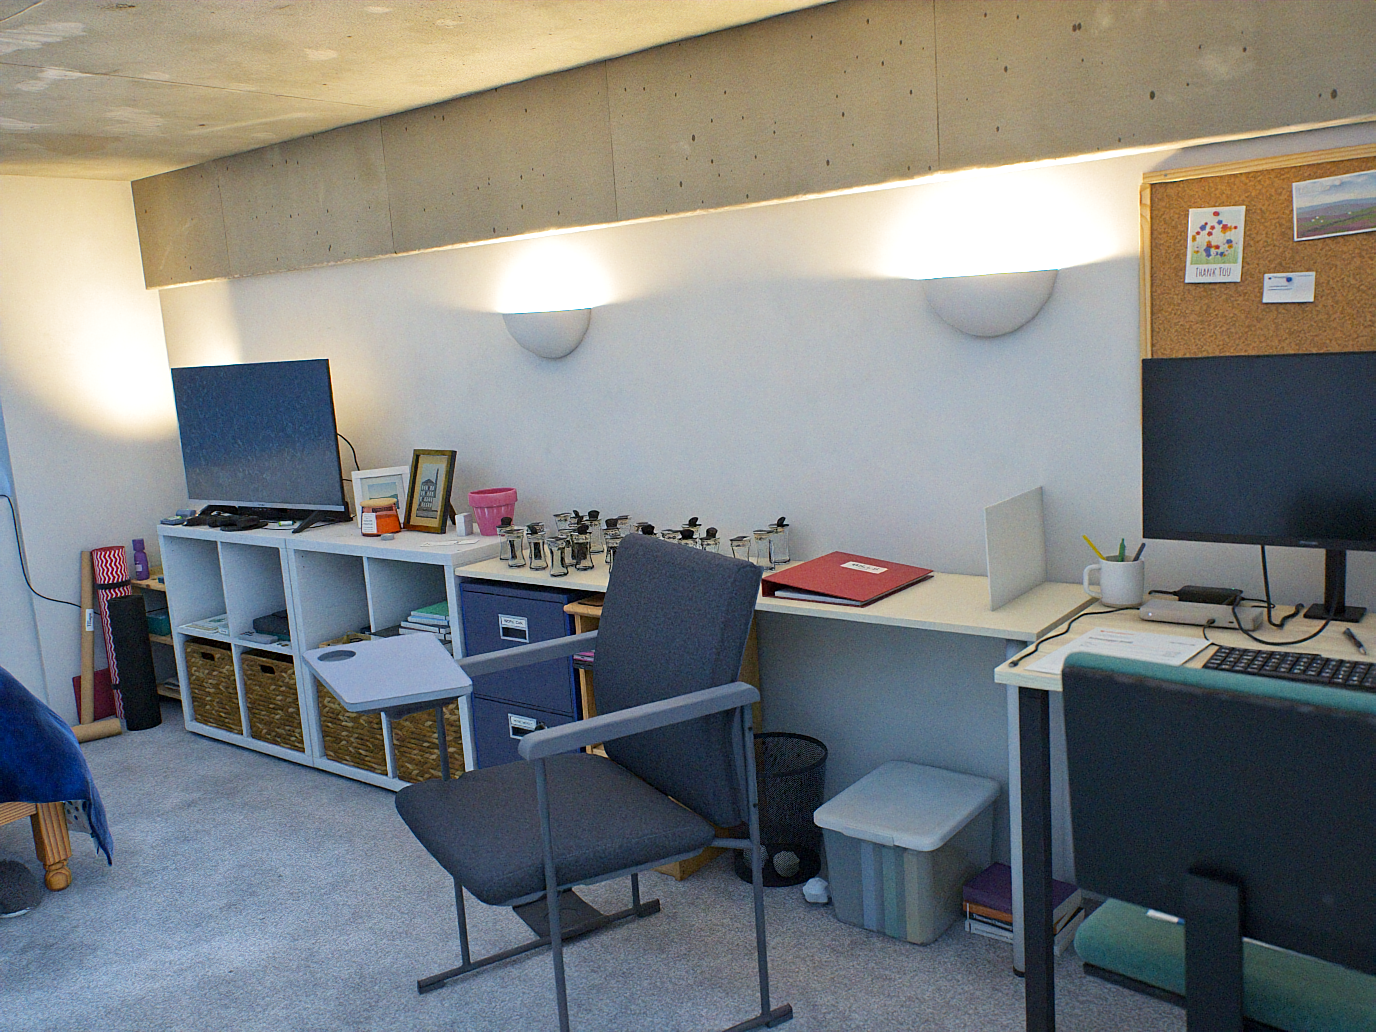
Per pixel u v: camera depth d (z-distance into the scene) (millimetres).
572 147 3152
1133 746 1467
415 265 3689
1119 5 2259
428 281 3665
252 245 4116
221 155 4084
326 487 3767
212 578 4273
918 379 2705
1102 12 2279
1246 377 1968
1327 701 1309
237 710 4023
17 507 4271
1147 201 2321
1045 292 2462
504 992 2449
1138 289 2375
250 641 3894
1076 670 1497
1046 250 2474
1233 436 1996
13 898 2934
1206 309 2294
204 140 3777
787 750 3120
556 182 3208
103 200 4454
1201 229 2274
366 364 3922
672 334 3117
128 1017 2453
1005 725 2720
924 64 2516
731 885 2844
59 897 3028
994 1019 2242
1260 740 1354
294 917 2835
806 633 3018
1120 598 2319
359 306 3892
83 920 2894
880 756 2944
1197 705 1395
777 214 2858
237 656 3969
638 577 2440
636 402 3233
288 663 3787
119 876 3127
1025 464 2583
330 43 2676
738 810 2213
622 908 2768
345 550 3480
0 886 2960
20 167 4045
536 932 2673
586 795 2268
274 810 3502
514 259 3423
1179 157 2286
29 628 4345
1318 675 1814
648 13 2608
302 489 3835
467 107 3365
